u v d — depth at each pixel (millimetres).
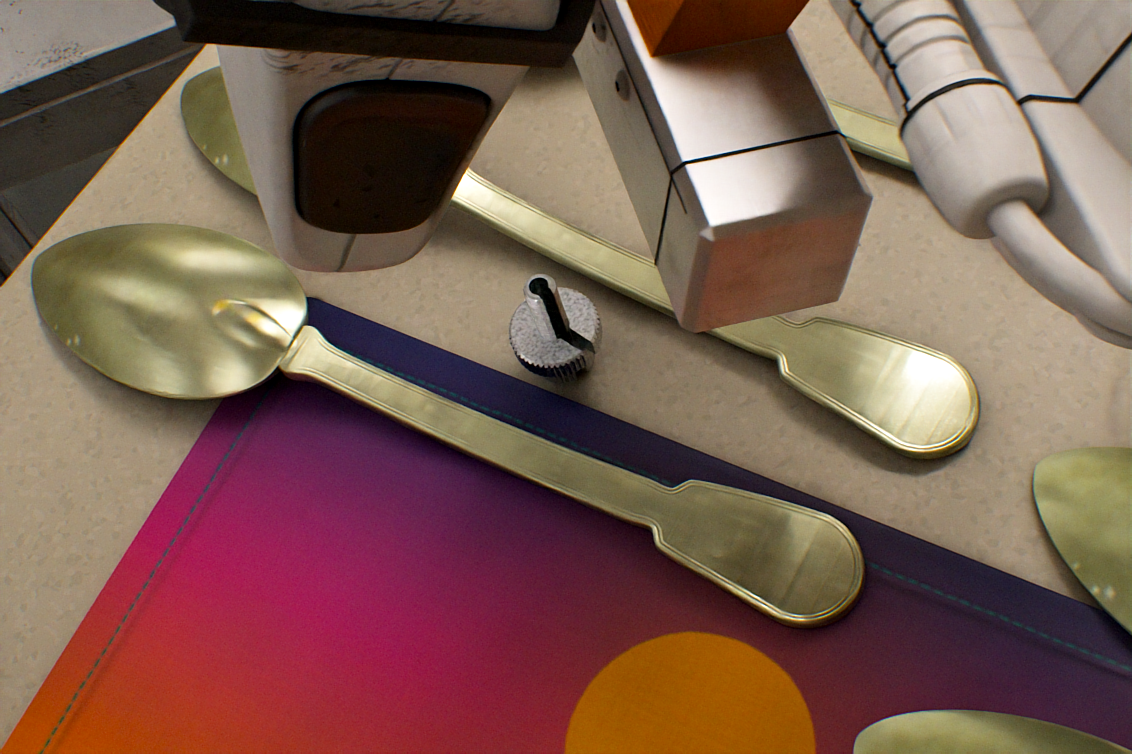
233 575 400
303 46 197
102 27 655
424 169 234
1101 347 394
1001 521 379
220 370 414
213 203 455
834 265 258
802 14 452
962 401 389
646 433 400
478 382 413
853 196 247
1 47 659
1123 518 363
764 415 400
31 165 689
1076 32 179
